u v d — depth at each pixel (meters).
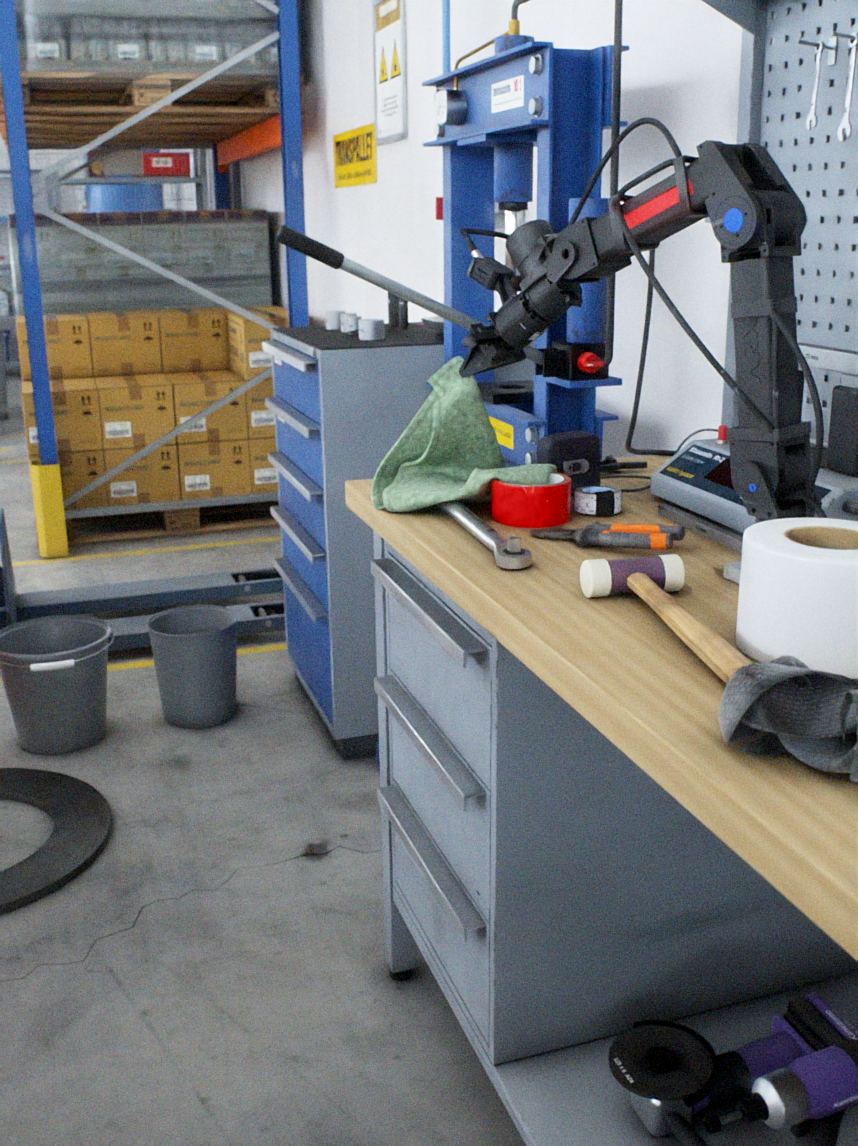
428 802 1.634
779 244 1.164
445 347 2.503
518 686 1.324
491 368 1.516
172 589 3.825
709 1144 1.338
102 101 5.073
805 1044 1.402
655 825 1.447
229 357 5.084
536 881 1.411
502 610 1.162
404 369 2.549
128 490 4.695
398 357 2.537
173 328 4.959
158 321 4.933
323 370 2.491
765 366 1.161
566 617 1.135
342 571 2.635
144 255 5.335
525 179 2.145
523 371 2.641
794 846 0.714
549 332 1.990
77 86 4.455
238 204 6.329
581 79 1.929
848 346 1.618
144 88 4.291
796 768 0.815
